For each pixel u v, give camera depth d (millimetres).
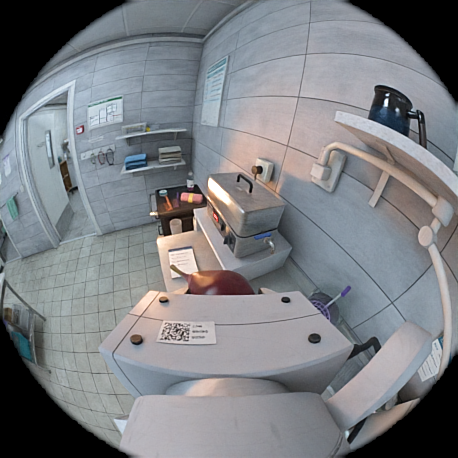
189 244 683
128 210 1739
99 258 1389
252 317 74
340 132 318
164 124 1342
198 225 733
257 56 430
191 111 1383
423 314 141
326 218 444
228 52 580
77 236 1522
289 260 624
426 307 138
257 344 53
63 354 383
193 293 150
